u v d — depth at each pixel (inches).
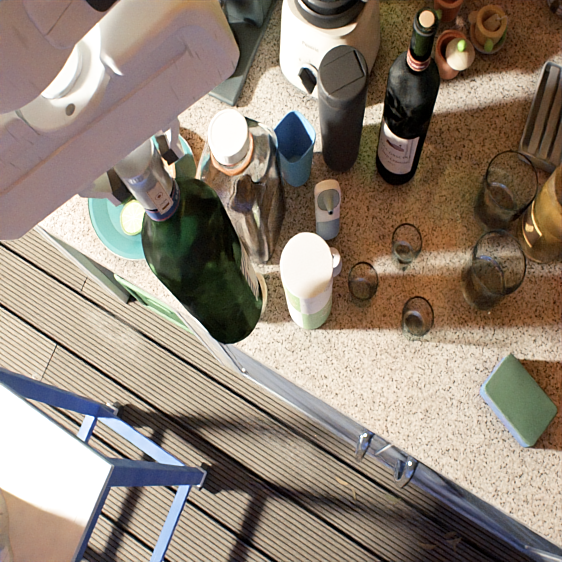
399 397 32.77
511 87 36.91
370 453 61.65
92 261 63.25
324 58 30.15
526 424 30.55
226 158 26.87
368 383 33.14
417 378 32.94
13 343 75.01
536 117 36.14
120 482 39.66
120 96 12.89
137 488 68.88
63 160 13.34
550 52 37.26
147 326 73.86
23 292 76.68
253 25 39.17
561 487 30.77
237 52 13.53
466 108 36.85
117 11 11.77
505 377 31.25
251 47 38.93
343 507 66.06
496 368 31.85
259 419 69.55
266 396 70.14
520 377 31.18
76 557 36.60
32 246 78.23
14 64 9.62
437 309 33.81
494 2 38.59
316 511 66.24
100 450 70.46
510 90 36.86
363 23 33.27
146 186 15.54
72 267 76.87
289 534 65.96
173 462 61.18
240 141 26.81
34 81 10.07
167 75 12.99
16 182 13.22
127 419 71.05
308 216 36.07
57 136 12.15
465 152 36.10
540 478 30.98
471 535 64.01
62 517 36.53
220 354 61.42
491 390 31.16
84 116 11.94
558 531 30.26
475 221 34.92
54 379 73.31
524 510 30.67
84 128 13.05
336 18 32.01
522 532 45.75
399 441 32.18
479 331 33.25
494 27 36.73
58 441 37.77
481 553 63.47
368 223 35.56
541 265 33.86
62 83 12.03
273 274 35.34
